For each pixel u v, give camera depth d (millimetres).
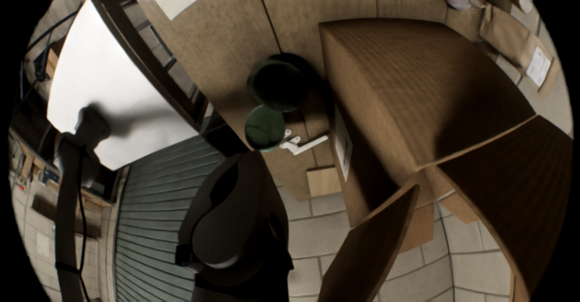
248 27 164
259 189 114
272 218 135
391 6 139
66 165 105
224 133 1009
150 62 181
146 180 1211
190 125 274
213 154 1110
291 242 742
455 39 109
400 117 74
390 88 85
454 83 76
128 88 174
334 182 600
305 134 359
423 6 127
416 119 71
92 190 985
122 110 202
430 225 278
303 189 657
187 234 92
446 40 108
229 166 150
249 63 208
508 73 133
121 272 732
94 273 722
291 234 763
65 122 148
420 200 288
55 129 585
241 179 127
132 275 712
